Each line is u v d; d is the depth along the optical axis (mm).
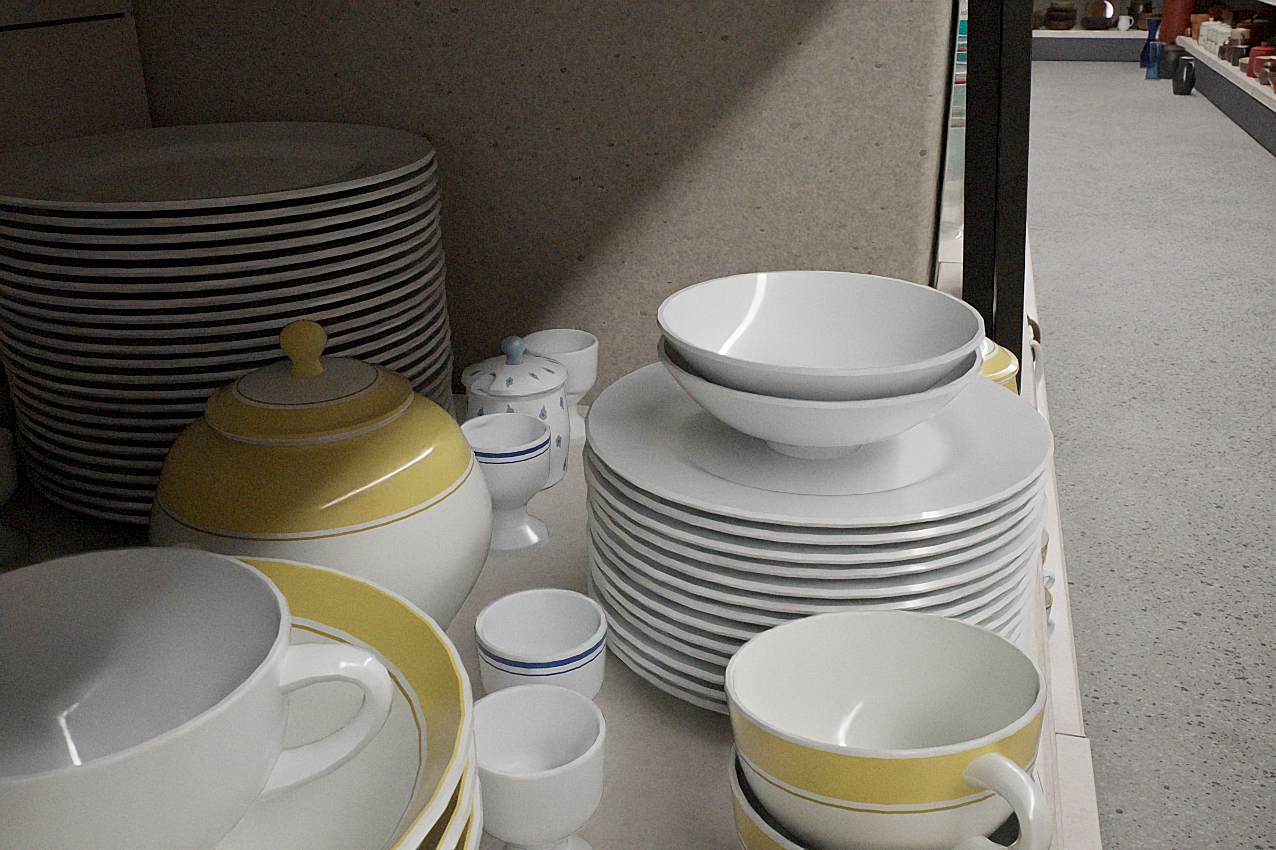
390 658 317
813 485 465
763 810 391
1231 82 6134
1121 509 2088
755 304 536
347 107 767
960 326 489
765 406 438
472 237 778
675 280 752
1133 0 8486
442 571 480
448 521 482
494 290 788
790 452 489
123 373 579
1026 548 455
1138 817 1376
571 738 400
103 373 578
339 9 744
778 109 696
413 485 471
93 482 607
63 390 586
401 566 466
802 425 443
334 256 613
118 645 307
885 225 705
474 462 516
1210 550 1950
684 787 442
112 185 646
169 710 306
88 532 634
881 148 689
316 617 336
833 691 398
